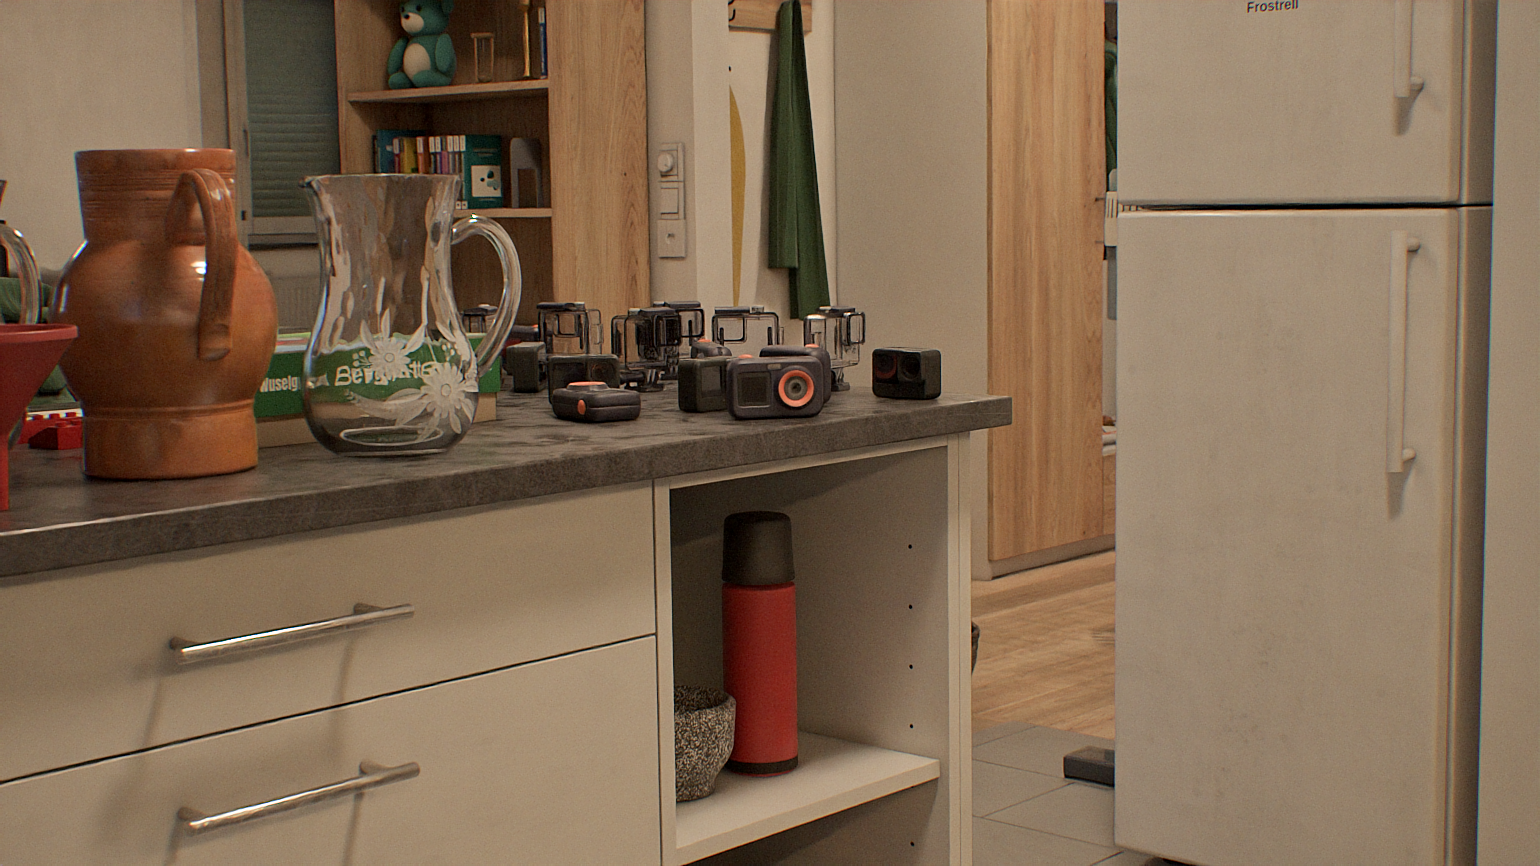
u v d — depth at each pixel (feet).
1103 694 15.312
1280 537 10.447
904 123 19.983
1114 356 24.380
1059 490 20.505
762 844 7.842
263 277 5.400
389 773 5.244
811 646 7.578
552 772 5.841
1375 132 9.903
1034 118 19.782
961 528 7.159
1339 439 10.180
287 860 5.205
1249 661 10.633
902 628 7.282
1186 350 10.705
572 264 15.619
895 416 6.645
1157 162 10.713
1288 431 10.361
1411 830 10.124
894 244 20.207
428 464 5.495
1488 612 9.997
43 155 22.316
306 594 5.193
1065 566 20.564
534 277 17.034
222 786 5.051
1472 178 9.897
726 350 7.009
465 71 17.363
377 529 5.340
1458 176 9.785
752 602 6.970
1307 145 10.144
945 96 19.626
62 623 4.711
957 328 19.794
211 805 5.032
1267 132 10.281
